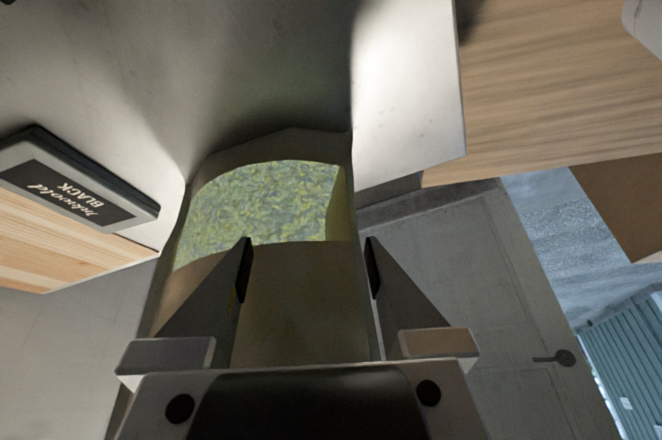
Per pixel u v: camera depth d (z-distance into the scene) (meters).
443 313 1.345
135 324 0.584
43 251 0.332
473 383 1.169
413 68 0.175
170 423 0.064
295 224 0.166
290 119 0.201
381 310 0.128
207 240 0.175
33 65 0.160
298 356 0.132
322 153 0.199
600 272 3.308
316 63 0.168
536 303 1.190
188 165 0.233
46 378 0.444
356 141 0.222
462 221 1.506
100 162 0.224
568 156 0.401
